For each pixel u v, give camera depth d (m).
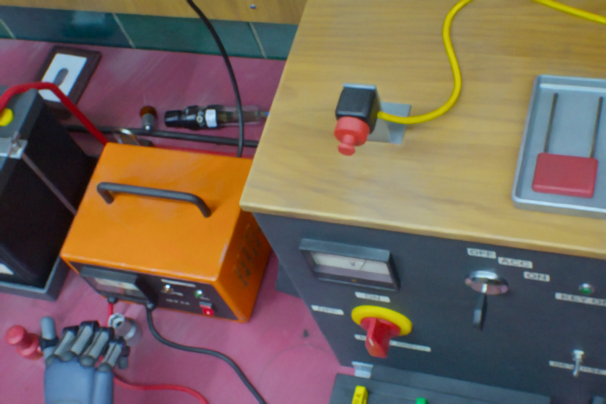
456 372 0.971
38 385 1.132
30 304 1.191
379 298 0.849
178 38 1.312
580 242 0.664
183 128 1.271
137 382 1.104
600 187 0.677
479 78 0.750
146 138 1.277
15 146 1.056
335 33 0.806
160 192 1.023
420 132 0.738
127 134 1.170
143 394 1.095
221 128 1.256
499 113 0.730
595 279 0.704
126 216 1.067
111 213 1.074
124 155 1.110
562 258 0.689
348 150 0.670
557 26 0.757
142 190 1.030
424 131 0.738
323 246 0.772
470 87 0.748
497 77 0.746
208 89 1.293
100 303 1.168
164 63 1.335
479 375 0.960
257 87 1.276
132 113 1.304
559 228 0.672
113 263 1.041
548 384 0.930
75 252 1.060
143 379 1.104
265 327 1.101
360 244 0.760
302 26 0.818
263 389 1.064
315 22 0.817
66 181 1.187
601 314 0.755
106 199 1.071
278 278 1.067
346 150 0.671
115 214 1.072
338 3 0.821
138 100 1.313
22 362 1.153
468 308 0.816
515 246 0.683
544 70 0.739
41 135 1.127
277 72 1.280
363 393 0.966
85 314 1.165
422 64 0.769
